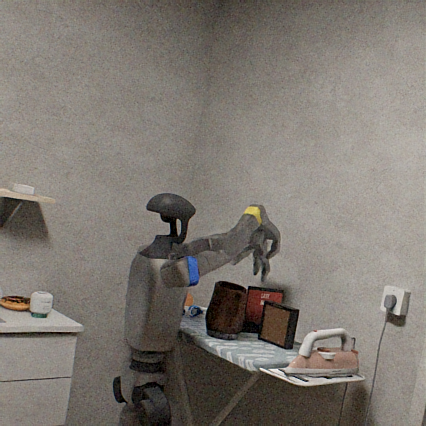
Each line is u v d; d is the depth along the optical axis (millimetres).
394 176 2000
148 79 2491
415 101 1956
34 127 2204
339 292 2138
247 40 2521
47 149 2254
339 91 2173
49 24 2168
